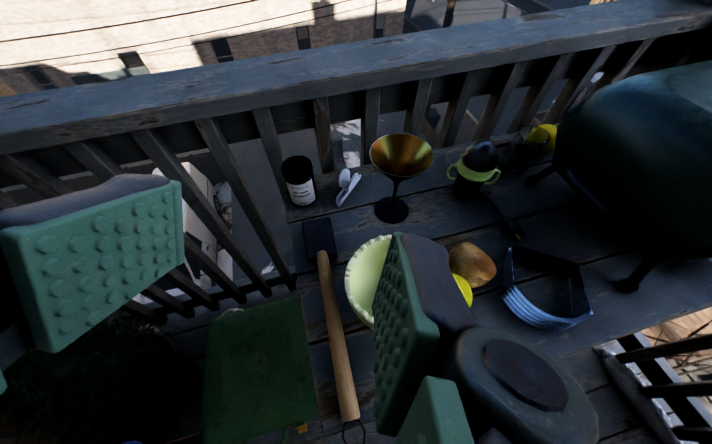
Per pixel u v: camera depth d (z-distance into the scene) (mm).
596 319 463
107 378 711
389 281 61
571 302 481
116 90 512
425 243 61
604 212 424
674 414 1044
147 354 898
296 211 621
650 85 406
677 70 428
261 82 511
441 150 723
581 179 500
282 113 616
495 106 719
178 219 70
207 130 562
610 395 1087
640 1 674
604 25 601
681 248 378
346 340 458
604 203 428
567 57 654
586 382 1115
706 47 706
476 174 538
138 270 62
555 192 626
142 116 479
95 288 52
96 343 729
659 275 504
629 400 1062
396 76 544
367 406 404
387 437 1035
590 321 462
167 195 64
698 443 994
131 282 60
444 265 57
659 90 396
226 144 622
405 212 601
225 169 652
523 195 624
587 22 614
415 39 594
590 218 582
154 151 569
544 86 707
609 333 450
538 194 625
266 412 733
